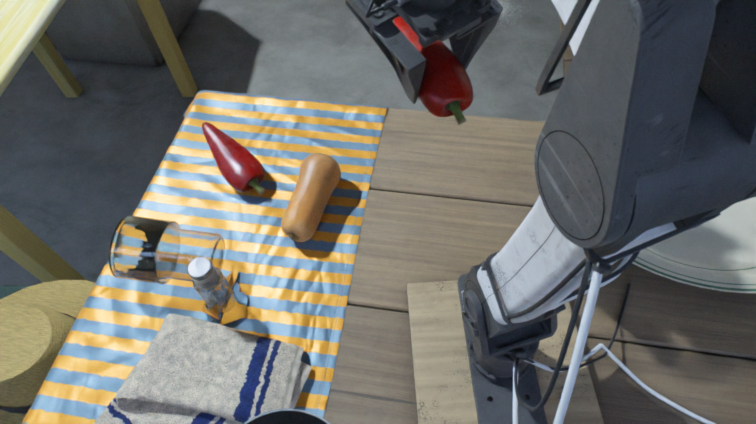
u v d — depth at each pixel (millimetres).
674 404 538
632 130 186
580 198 228
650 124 187
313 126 802
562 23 1820
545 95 1917
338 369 576
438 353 568
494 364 509
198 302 629
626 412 540
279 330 605
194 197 726
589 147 210
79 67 2097
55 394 568
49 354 809
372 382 566
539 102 1895
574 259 286
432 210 701
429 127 794
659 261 616
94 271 1527
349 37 2161
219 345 564
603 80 190
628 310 607
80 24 1951
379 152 766
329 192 686
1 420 846
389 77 2003
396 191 727
